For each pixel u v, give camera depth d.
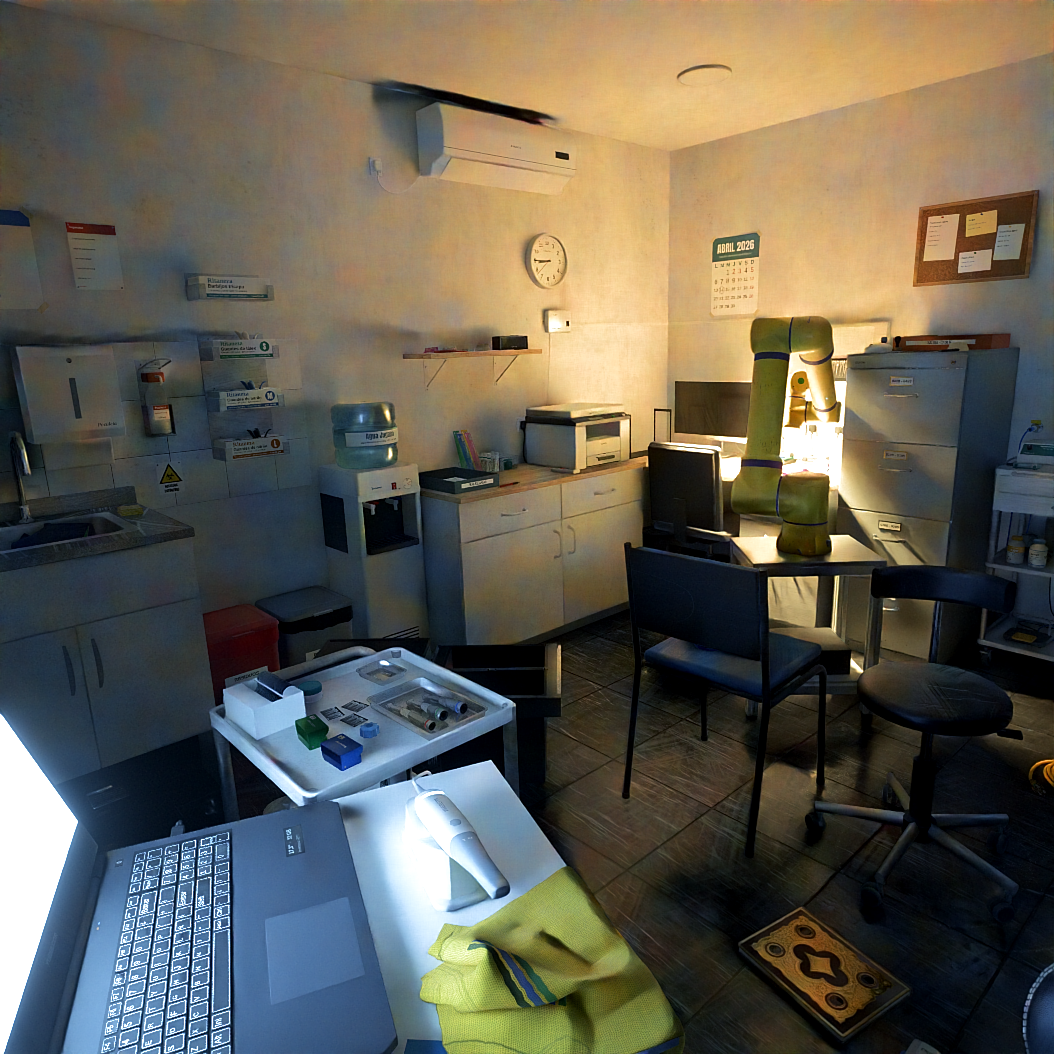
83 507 2.610
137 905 0.832
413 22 2.529
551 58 2.890
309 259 3.042
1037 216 3.152
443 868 0.833
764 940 1.779
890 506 3.196
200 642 2.399
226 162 2.776
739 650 2.037
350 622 3.055
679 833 2.214
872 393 3.166
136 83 2.547
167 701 2.358
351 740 1.193
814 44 2.845
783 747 2.653
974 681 1.958
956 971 1.705
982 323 3.371
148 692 2.315
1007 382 3.233
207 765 2.606
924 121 3.395
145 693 2.310
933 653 2.122
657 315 4.539
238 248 2.851
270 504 3.091
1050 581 3.335
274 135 2.876
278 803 1.431
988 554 3.102
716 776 2.491
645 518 4.676
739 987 1.682
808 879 2.007
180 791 2.513
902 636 3.261
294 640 2.896
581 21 2.567
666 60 2.953
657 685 3.161
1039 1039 0.671
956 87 3.281
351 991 0.711
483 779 1.088
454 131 3.177
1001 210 3.234
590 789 2.443
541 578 3.520
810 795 2.372
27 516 2.439
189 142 2.683
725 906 1.922
